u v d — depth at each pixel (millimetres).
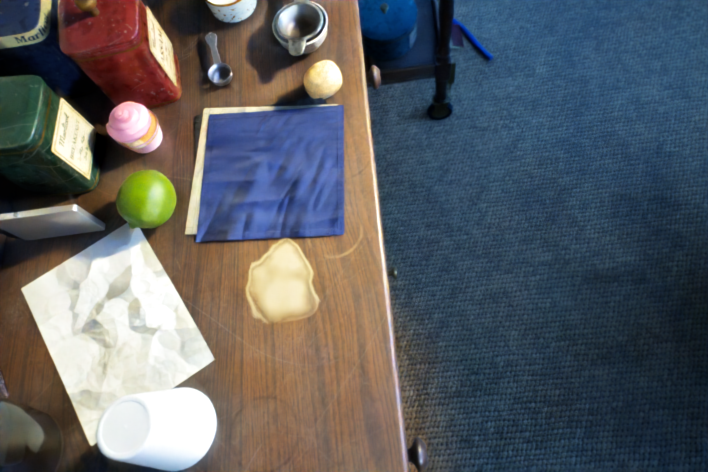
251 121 691
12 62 664
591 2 1781
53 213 603
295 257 619
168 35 763
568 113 1641
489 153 1619
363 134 671
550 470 1294
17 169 615
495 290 1464
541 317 1425
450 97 1592
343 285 600
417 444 622
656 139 1578
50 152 600
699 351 1357
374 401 551
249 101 708
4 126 572
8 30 624
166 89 693
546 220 1522
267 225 634
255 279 614
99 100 733
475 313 1446
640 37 1712
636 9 1752
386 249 1540
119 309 618
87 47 606
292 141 674
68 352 606
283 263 617
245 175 663
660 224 1485
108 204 672
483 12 1815
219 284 617
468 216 1551
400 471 526
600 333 1396
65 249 655
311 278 607
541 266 1475
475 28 1795
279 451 544
